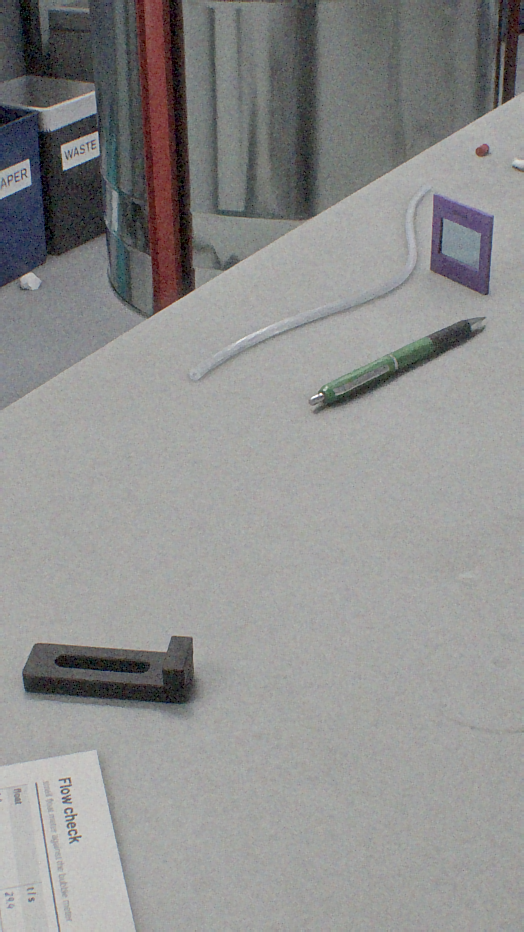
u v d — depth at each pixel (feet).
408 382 2.105
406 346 2.149
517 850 1.229
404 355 2.130
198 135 5.458
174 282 5.879
